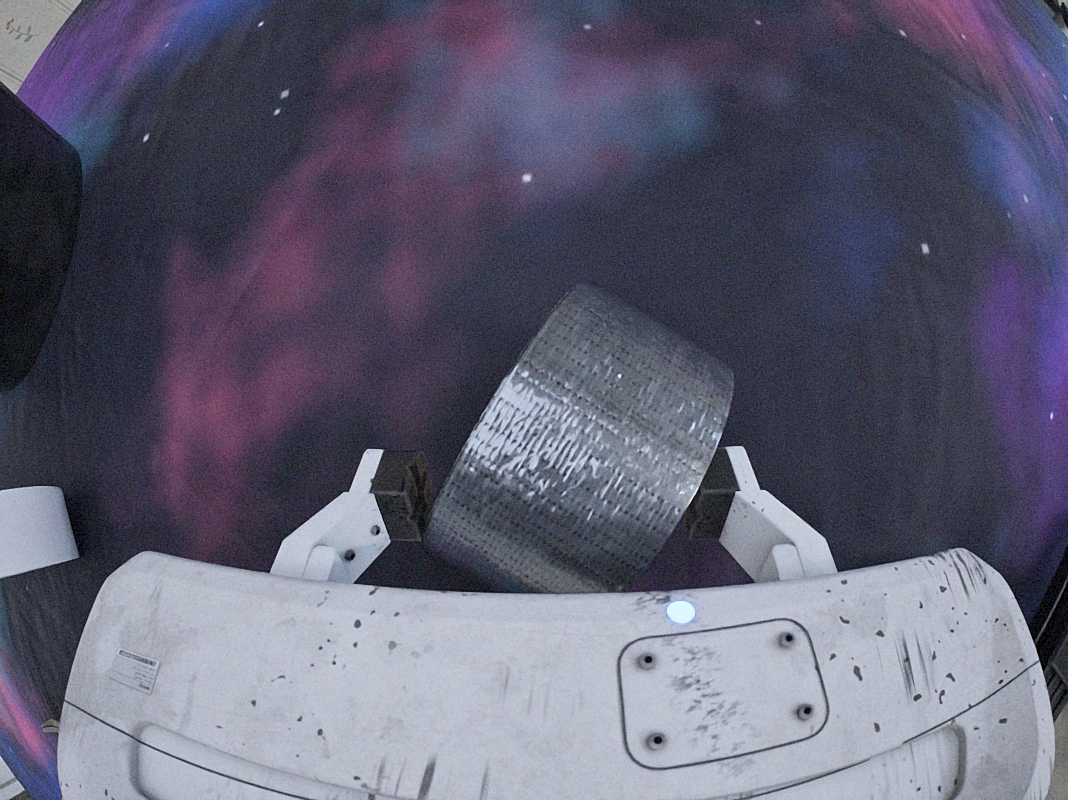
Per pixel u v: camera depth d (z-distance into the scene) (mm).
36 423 238
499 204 210
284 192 220
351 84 219
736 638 72
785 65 199
